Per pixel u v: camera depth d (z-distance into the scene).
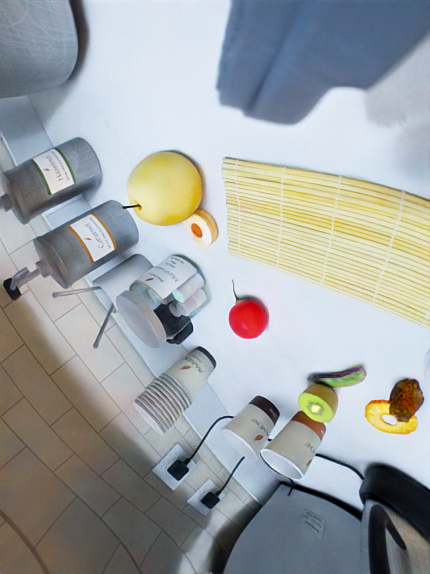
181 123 0.321
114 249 0.498
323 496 0.668
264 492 0.766
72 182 0.460
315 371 0.406
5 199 0.412
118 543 0.541
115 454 0.576
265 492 0.768
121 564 0.543
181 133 0.330
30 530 0.472
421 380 0.286
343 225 0.253
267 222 0.308
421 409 0.304
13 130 0.521
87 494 0.522
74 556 0.503
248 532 0.641
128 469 0.585
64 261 0.439
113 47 0.314
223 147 0.302
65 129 0.504
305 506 0.631
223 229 0.371
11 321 0.505
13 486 0.461
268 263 0.335
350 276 0.276
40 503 0.478
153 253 0.534
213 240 0.377
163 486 0.621
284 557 0.568
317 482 0.632
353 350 0.336
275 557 0.575
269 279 0.365
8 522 0.460
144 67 0.306
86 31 0.328
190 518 0.640
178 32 0.251
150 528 0.581
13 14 0.279
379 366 0.321
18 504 0.464
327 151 0.235
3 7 0.275
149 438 0.623
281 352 0.435
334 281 0.291
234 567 0.601
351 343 0.332
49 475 0.489
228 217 0.341
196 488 0.666
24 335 0.516
